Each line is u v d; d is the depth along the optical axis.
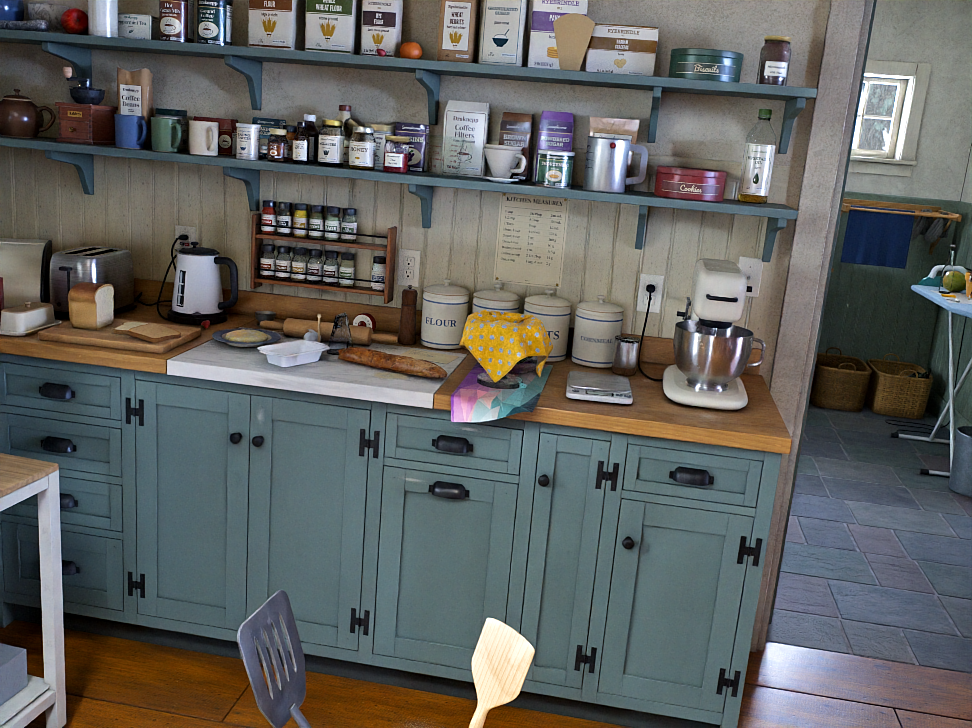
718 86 2.424
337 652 2.603
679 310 2.827
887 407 5.906
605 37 2.551
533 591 2.459
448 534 2.472
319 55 2.582
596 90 2.729
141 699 2.526
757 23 2.616
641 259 2.813
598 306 2.718
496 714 2.586
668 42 2.666
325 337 2.774
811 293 2.733
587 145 2.589
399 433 2.432
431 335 2.806
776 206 2.560
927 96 5.939
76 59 2.887
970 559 3.866
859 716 2.716
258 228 2.952
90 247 2.939
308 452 2.489
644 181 2.761
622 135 2.681
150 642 2.786
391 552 2.505
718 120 2.690
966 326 5.658
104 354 2.480
